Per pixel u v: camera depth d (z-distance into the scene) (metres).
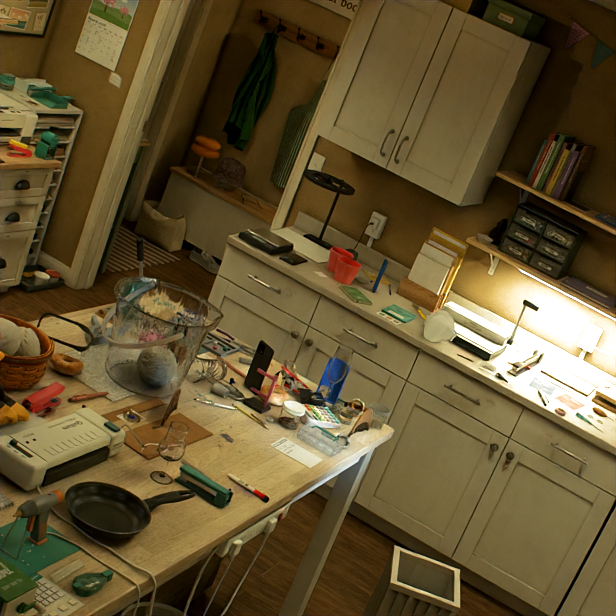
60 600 2.159
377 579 4.514
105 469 2.680
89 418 2.720
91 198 5.750
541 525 4.565
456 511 4.672
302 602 3.786
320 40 7.025
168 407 2.993
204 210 7.109
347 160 5.236
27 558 2.230
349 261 4.879
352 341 4.698
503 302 5.100
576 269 4.962
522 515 4.585
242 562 4.210
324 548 3.719
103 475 2.651
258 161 7.332
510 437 4.538
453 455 4.642
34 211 5.310
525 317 5.077
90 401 2.956
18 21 5.379
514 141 4.957
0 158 4.945
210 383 3.382
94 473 2.642
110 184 5.697
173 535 2.549
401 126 4.781
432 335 4.610
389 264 5.212
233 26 7.231
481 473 4.605
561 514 4.528
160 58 5.544
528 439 4.513
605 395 4.758
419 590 3.702
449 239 5.027
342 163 5.247
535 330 5.072
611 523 4.456
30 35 5.507
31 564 2.218
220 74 7.320
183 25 6.870
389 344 4.645
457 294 5.136
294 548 4.462
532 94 4.895
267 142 7.287
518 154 4.961
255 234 4.835
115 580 2.299
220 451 3.017
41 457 2.471
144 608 3.449
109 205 5.781
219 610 3.869
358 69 4.811
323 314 4.722
